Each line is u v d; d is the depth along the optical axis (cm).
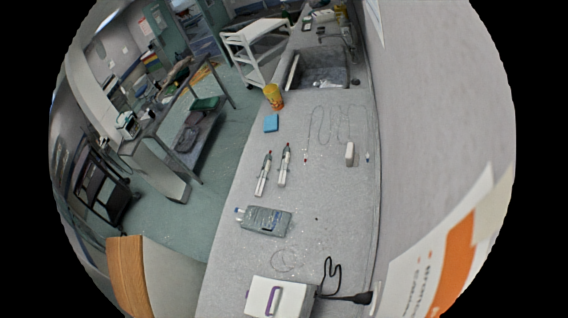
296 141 98.8
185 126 254.1
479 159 5.8
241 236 77.7
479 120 5.7
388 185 45.9
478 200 5.1
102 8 119.8
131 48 394.9
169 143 286.2
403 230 22.5
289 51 154.0
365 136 89.2
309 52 152.4
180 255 133.2
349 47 115.5
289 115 110.4
